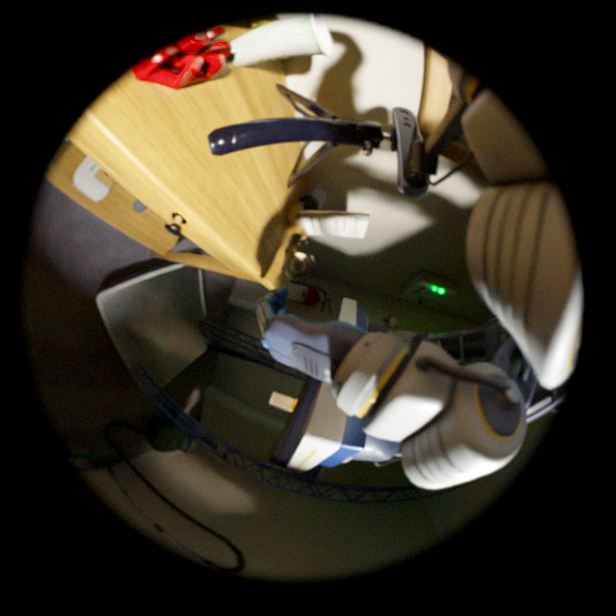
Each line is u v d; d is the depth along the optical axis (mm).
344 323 116
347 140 138
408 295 856
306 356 116
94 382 272
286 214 324
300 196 366
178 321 722
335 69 75
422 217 381
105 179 146
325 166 350
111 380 387
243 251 225
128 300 421
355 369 83
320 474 267
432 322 1025
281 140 125
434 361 59
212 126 87
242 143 111
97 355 326
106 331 394
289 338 123
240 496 528
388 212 434
